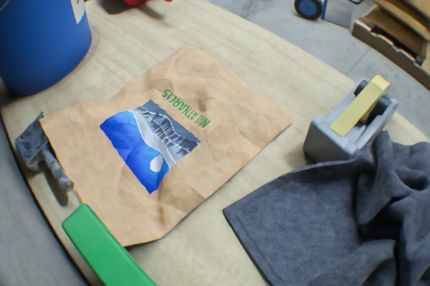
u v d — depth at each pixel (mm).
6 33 312
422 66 1466
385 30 1560
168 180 324
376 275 230
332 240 288
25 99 431
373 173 306
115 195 326
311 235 293
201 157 336
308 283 260
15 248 169
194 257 292
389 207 250
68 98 422
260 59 446
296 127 374
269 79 422
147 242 301
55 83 444
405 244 209
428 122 1378
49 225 333
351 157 293
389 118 357
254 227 302
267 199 316
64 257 290
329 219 300
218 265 286
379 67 1615
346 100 347
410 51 1541
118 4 569
